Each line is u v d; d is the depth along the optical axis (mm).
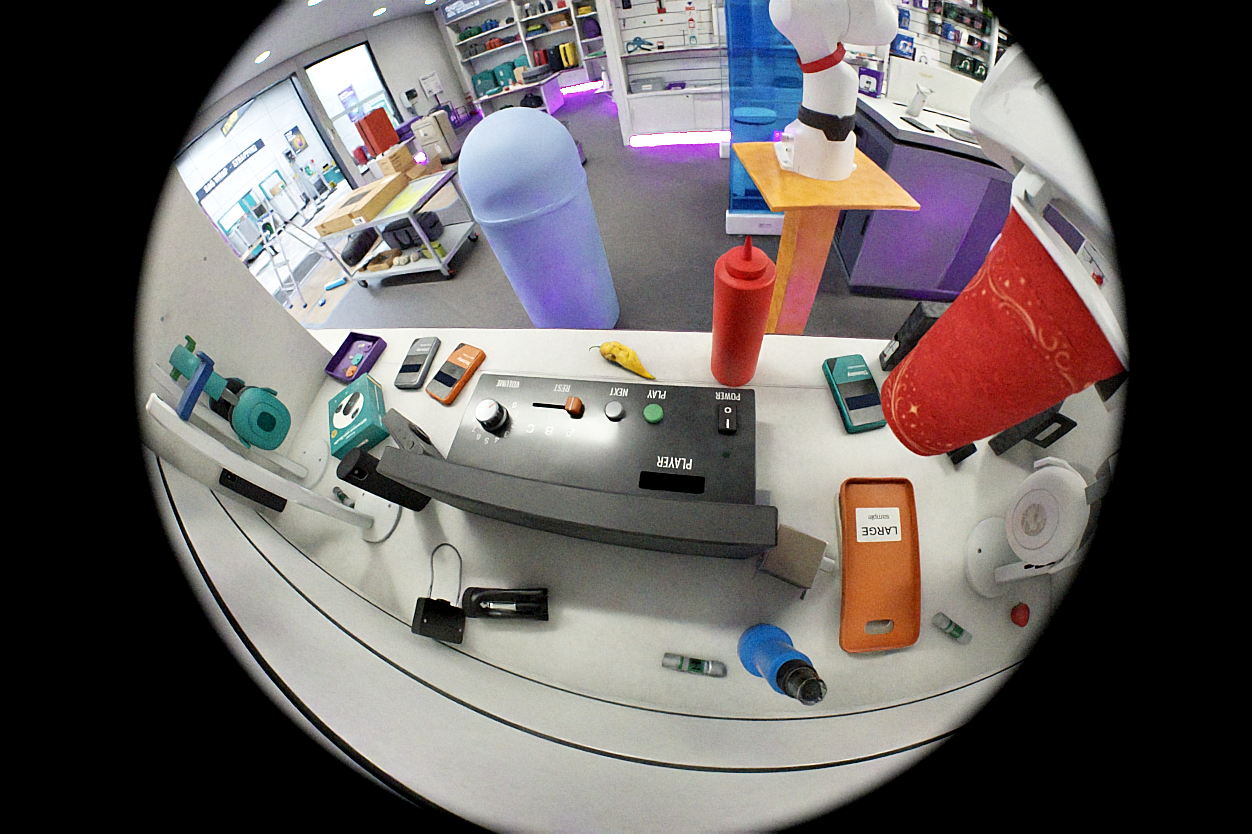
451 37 4789
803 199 574
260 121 4189
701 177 2552
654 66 2684
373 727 80
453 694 154
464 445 346
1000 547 206
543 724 149
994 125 87
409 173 3710
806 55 447
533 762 102
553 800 72
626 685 230
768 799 73
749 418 315
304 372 489
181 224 217
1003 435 256
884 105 1059
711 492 280
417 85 4891
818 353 402
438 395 442
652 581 286
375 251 2550
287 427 319
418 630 222
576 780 92
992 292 82
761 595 261
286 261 2352
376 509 353
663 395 345
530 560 312
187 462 243
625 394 353
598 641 258
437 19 4683
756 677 217
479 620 277
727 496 276
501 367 472
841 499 285
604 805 74
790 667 139
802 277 854
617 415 333
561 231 1181
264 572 180
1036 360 66
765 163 680
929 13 1472
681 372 419
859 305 1554
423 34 4548
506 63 5415
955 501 260
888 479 280
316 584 237
